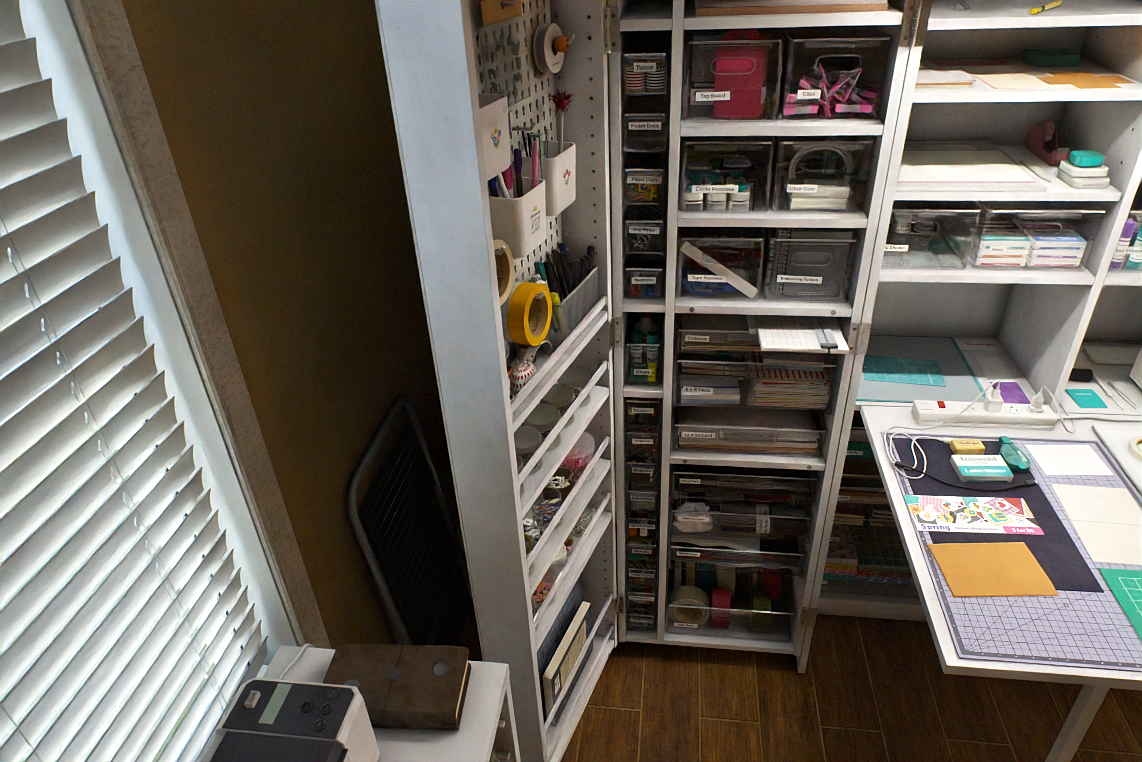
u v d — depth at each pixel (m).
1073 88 1.432
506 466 1.243
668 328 1.567
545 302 1.326
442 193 1.019
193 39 1.067
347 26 1.549
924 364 1.957
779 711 1.988
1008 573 1.355
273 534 1.307
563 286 1.478
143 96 0.950
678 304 1.539
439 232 1.054
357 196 1.624
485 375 1.158
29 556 0.880
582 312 1.499
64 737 0.944
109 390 0.990
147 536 1.070
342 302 1.569
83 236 0.934
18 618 0.870
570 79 1.323
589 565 1.958
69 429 0.930
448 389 1.205
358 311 1.650
